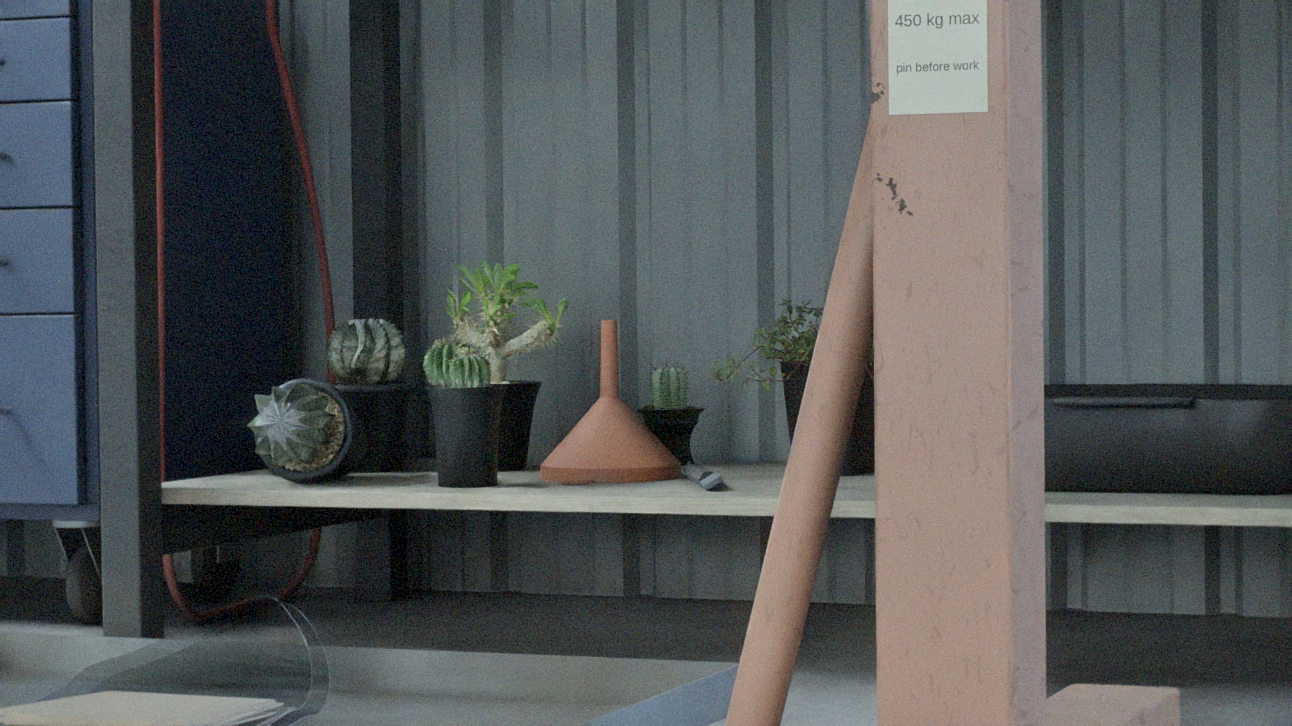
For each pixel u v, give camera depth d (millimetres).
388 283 3766
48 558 4134
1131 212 3547
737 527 3748
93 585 3535
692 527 3773
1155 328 3540
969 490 1428
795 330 3374
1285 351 3485
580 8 3806
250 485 3269
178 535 3302
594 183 3807
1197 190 3516
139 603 3206
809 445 1480
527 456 3854
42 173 3439
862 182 1467
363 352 3443
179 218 3619
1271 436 2938
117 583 3215
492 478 3207
